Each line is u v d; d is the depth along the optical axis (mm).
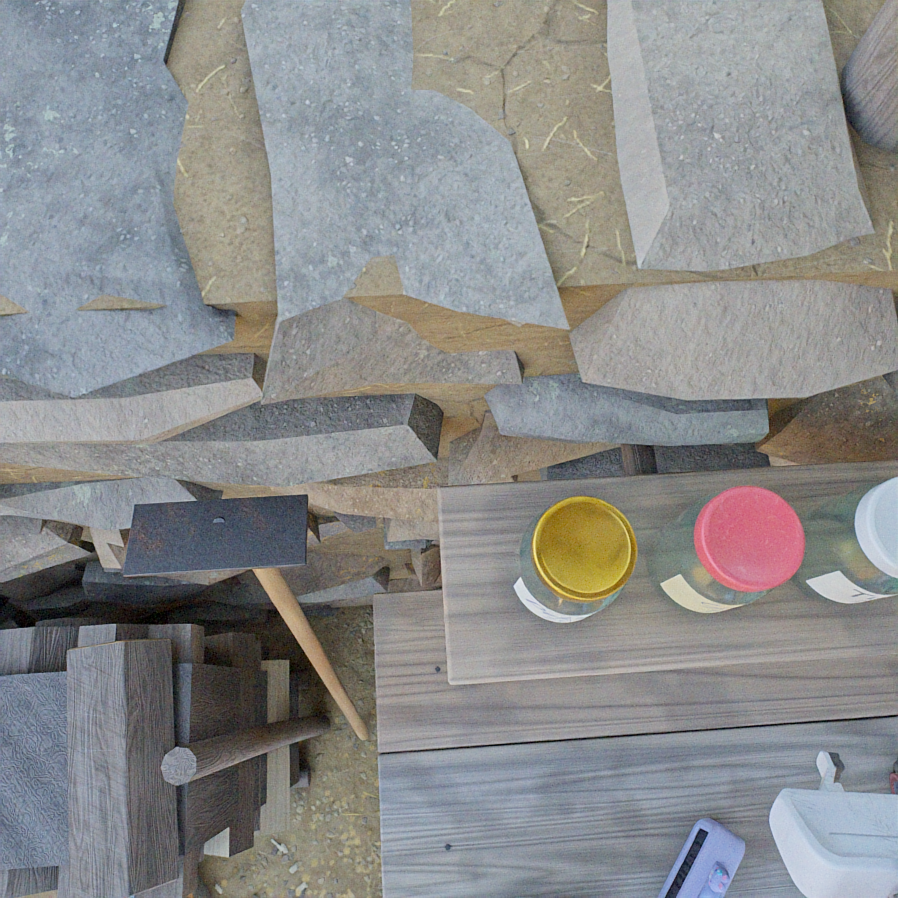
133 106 514
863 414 713
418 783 1025
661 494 668
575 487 669
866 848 577
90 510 825
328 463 657
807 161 495
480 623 632
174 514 682
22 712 1008
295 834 1744
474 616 634
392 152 500
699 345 515
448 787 1024
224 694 1178
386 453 661
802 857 576
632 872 998
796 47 518
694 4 529
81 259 476
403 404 640
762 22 523
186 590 1281
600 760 1038
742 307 500
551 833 1010
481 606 636
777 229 490
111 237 481
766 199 486
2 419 535
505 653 625
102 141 506
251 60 508
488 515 660
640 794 1026
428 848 1002
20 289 474
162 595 1291
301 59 512
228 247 488
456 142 507
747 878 999
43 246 479
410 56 536
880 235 501
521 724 1051
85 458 652
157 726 973
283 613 957
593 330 525
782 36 520
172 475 664
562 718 1054
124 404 534
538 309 465
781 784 1034
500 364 582
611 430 638
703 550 524
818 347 525
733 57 515
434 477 820
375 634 1083
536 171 510
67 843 963
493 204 496
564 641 629
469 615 634
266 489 901
